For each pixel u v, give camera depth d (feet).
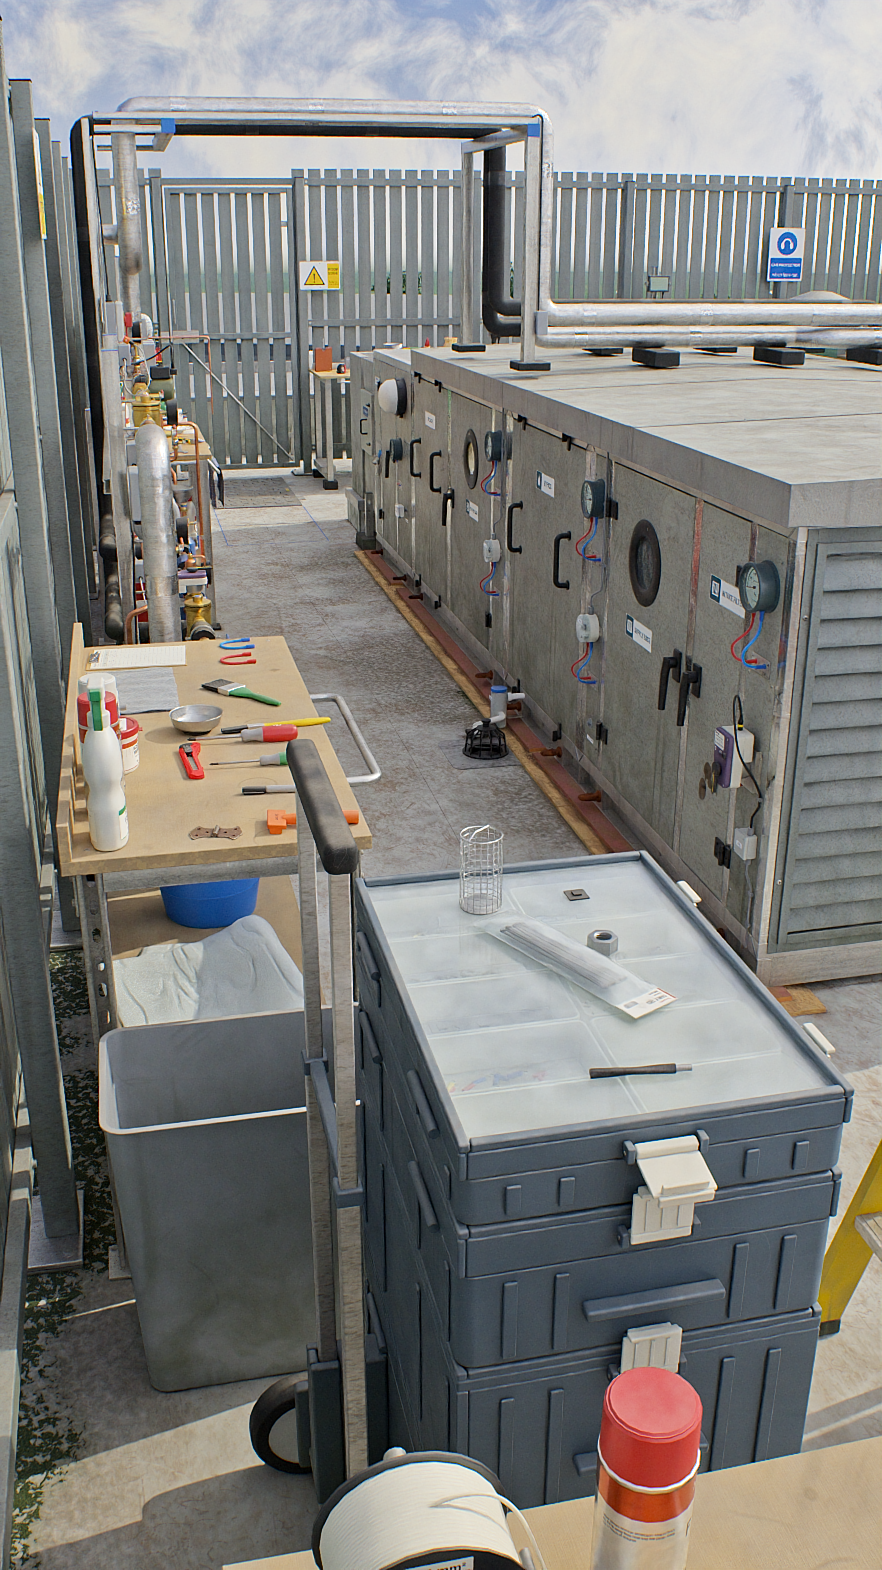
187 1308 6.737
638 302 18.060
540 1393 4.304
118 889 6.950
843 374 16.183
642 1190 4.027
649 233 34.338
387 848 13.275
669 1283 4.254
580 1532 3.222
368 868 12.853
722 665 10.710
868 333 16.826
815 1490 3.326
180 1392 6.950
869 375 16.235
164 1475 6.462
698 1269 4.260
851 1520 3.242
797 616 9.530
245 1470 6.496
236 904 10.170
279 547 26.265
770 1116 4.098
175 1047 7.128
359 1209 4.469
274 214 32.139
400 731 16.427
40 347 13.478
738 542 10.239
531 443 15.238
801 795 10.019
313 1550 2.751
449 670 18.606
